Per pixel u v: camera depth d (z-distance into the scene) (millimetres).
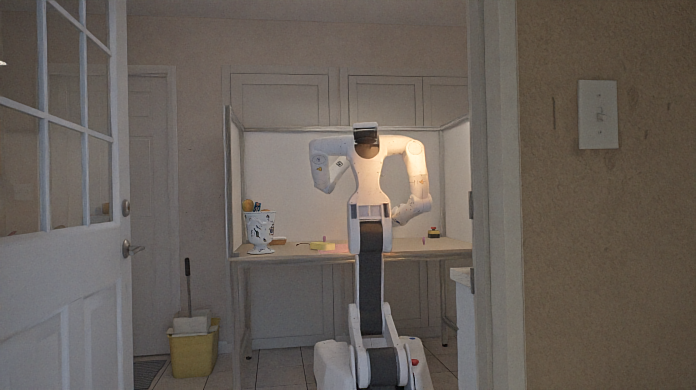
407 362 1915
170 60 3263
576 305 741
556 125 740
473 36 792
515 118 728
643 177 762
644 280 760
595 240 748
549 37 740
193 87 3284
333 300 3407
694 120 778
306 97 3392
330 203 3268
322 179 2314
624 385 753
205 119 3294
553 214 737
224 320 3298
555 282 736
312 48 3415
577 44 747
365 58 3475
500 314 741
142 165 3257
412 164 2161
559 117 741
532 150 733
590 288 746
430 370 2872
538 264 732
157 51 3250
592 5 752
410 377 1867
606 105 746
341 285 3427
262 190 3212
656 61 768
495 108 743
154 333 3254
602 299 749
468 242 2915
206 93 3297
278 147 3228
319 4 3122
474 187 801
